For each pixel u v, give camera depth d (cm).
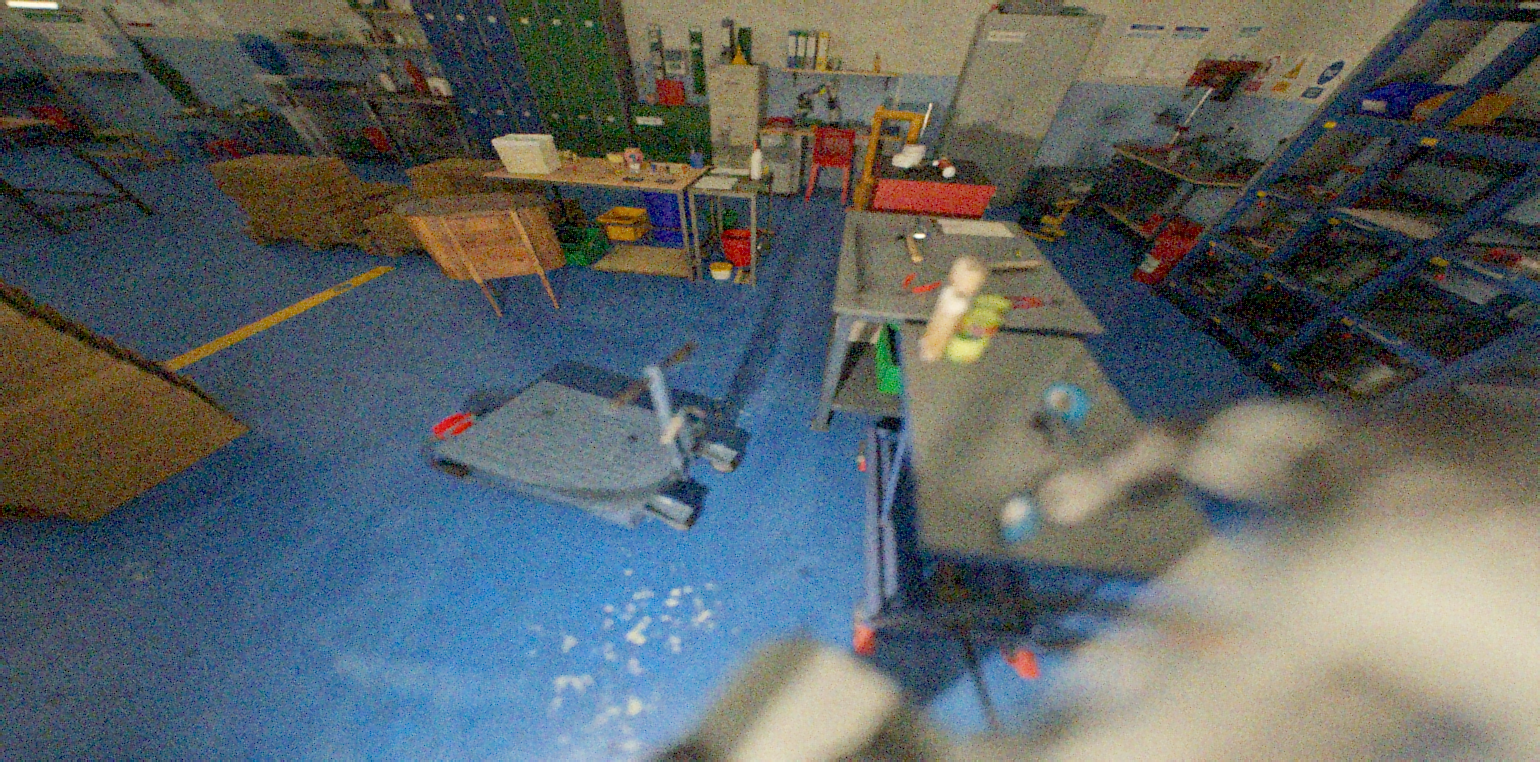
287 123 535.8
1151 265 324.4
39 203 385.1
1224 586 20.5
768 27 410.4
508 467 150.9
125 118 566.5
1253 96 335.9
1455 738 112.7
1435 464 14.4
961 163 249.2
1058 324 131.9
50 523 146.0
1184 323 285.4
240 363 217.3
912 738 44.0
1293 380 216.2
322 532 146.9
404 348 232.3
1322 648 15.4
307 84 486.5
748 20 408.1
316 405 195.4
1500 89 206.4
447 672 116.3
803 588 137.7
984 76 389.1
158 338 231.6
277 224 312.6
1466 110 185.8
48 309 131.0
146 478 156.5
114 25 478.8
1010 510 74.6
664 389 112.8
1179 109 411.0
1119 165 398.6
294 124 515.1
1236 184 303.9
